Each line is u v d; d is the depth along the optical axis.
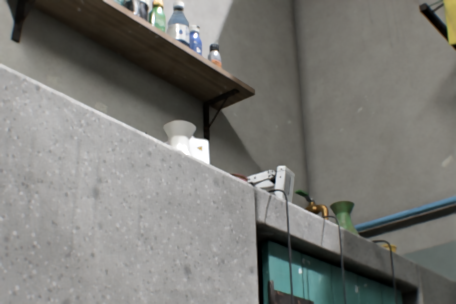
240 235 1.050
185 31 1.984
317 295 1.210
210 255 0.980
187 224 0.962
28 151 0.782
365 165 2.377
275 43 2.649
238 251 1.034
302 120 2.626
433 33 2.370
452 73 2.267
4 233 0.721
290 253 1.082
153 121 1.944
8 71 0.794
